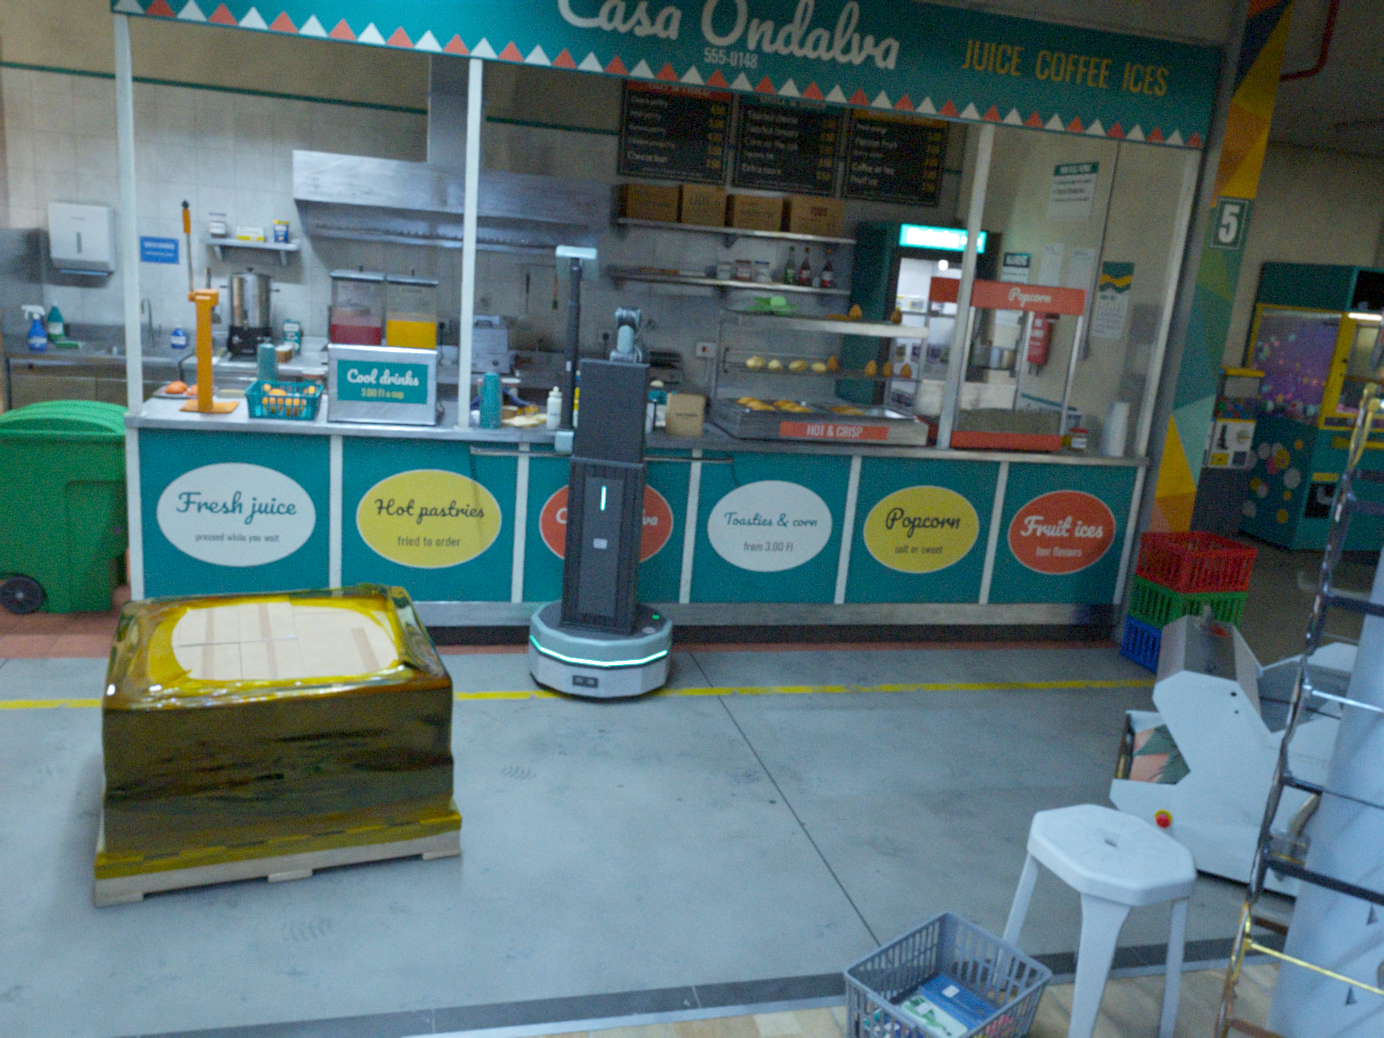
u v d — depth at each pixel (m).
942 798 3.618
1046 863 2.483
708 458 4.463
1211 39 4.682
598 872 3.022
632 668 4.110
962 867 3.210
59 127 5.815
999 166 6.633
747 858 3.157
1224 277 4.893
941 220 7.132
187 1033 2.302
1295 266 7.490
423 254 6.416
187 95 5.920
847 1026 2.450
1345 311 7.085
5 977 2.421
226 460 4.146
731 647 4.827
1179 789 3.236
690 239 6.770
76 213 5.821
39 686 3.856
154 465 4.089
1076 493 5.085
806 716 4.170
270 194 6.140
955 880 3.138
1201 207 4.842
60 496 4.426
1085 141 5.790
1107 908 2.381
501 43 4.010
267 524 4.241
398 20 3.910
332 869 2.928
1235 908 3.121
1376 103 5.817
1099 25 4.607
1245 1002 2.709
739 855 3.169
